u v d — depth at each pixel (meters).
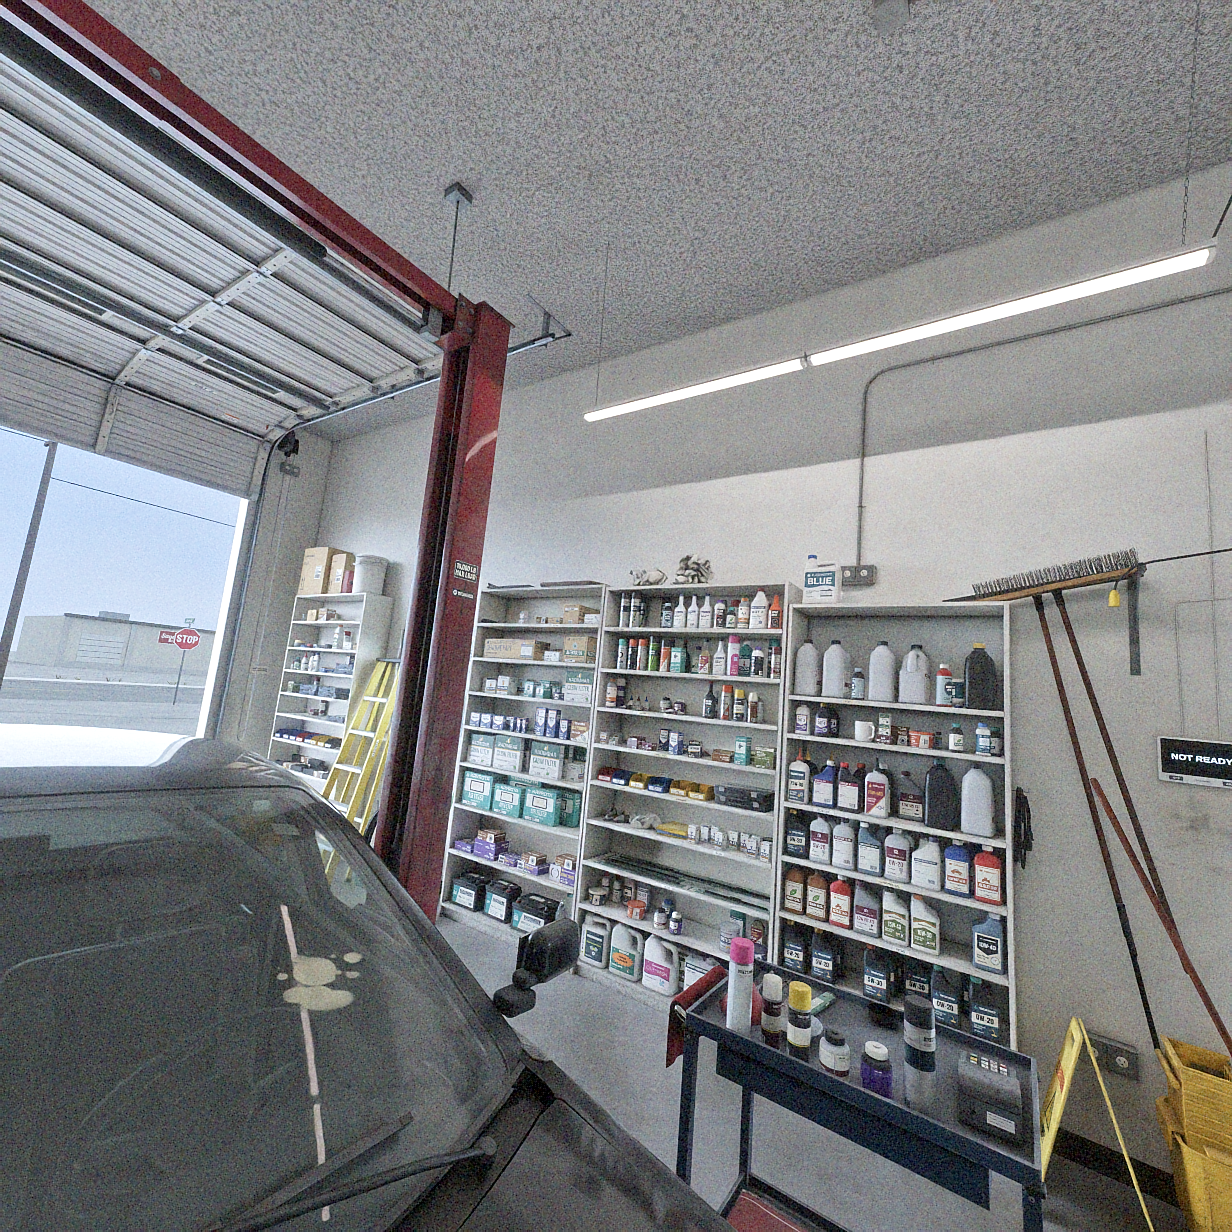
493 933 3.988
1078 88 2.466
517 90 2.651
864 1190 2.191
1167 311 2.748
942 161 2.808
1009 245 3.163
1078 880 2.584
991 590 2.774
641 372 4.437
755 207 3.136
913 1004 1.399
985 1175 1.280
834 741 2.940
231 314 4.332
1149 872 2.349
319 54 2.592
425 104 2.756
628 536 4.248
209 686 5.932
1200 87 2.439
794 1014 1.529
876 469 3.346
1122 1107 2.410
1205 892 2.375
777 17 2.295
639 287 3.811
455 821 4.369
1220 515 2.531
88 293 4.162
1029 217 3.072
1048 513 2.861
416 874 2.540
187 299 4.208
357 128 2.910
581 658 3.966
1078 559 2.767
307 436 6.633
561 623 4.148
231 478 5.946
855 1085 1.413
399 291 2.687
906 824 2.708
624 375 4.527
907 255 3.372
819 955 2.843
